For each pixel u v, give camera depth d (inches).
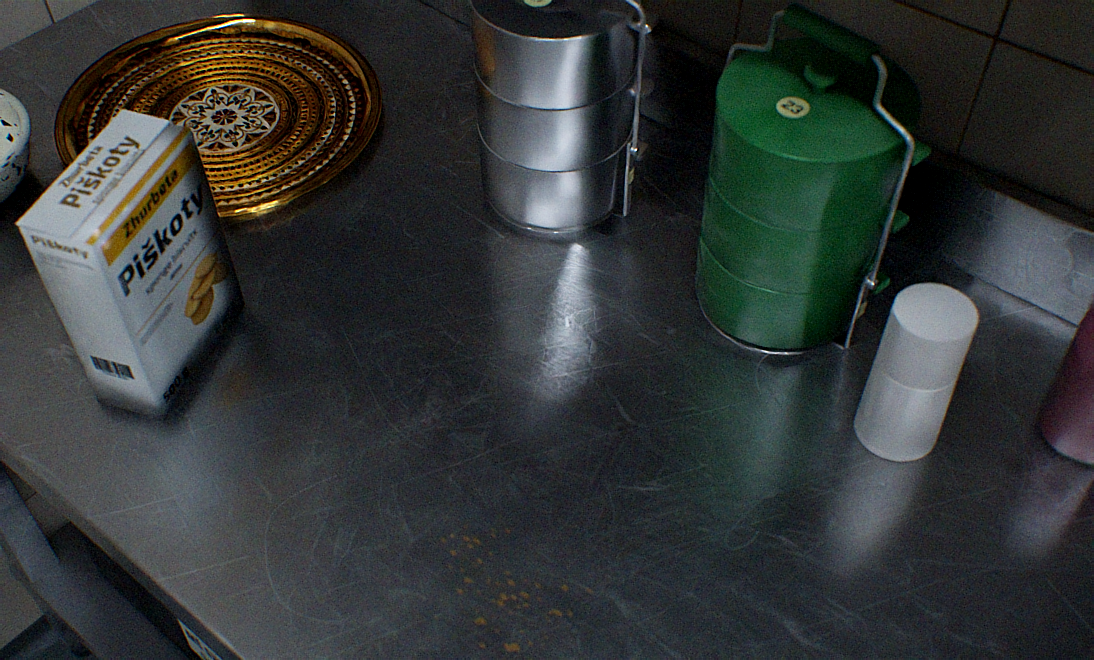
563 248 41.95
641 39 37.45
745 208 34.70
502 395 37.75
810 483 35.36
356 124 46.53
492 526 34.64
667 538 34.25
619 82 38.52
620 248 41.88
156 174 33.85
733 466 35.80
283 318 40.11
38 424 37.51
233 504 35.38
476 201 43.63
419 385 38.10
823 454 36.02
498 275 41.17
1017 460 35.77
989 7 35.97
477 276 41.17
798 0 40.16
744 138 33.08
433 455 36.31
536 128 38.81
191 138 35.13
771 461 35.89
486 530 34.56
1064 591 33.04
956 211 39.40
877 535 34.20
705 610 32.78
